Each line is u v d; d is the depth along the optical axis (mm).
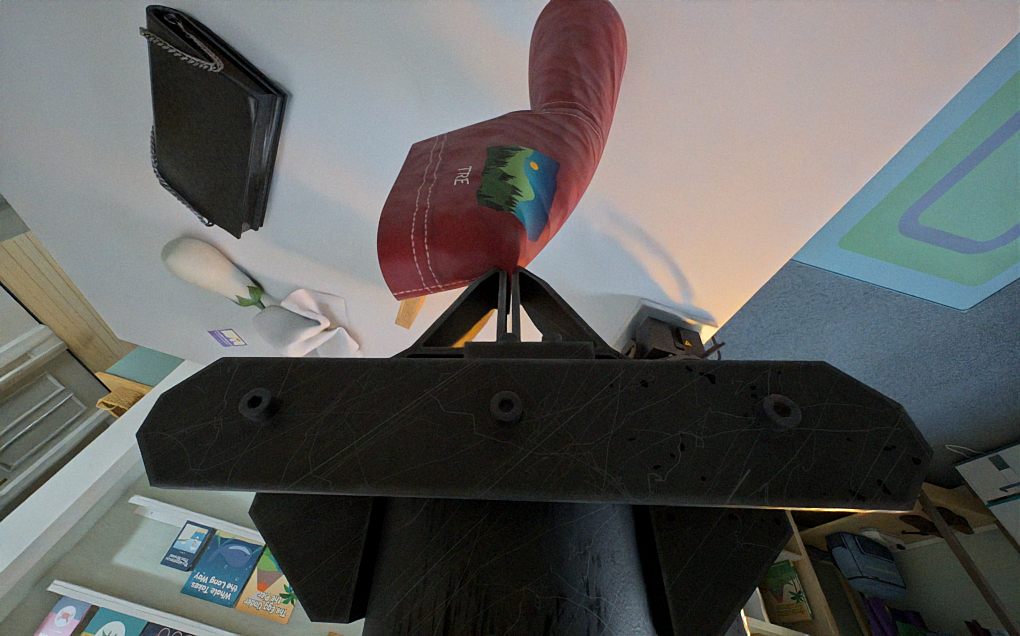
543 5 326
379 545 69
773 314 1359
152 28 358
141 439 51
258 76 405
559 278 525
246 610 1554
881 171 985
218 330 809
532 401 52
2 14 431
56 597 1472
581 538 57
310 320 660
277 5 368
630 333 550
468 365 56
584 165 182
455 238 122
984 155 917
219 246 626
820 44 306
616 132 382
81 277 781
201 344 871
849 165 360
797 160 366
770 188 388
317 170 486
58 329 2696
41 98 499
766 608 1981
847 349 1397
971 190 972
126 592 1524
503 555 54
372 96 408
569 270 512
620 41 261
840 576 2160
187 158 447
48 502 1506
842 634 1995
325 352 692
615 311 545
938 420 1544
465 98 390
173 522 1716
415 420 51
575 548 55
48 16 422
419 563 57
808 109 337
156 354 2164
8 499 2772
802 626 1777
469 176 141
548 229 144
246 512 1816
